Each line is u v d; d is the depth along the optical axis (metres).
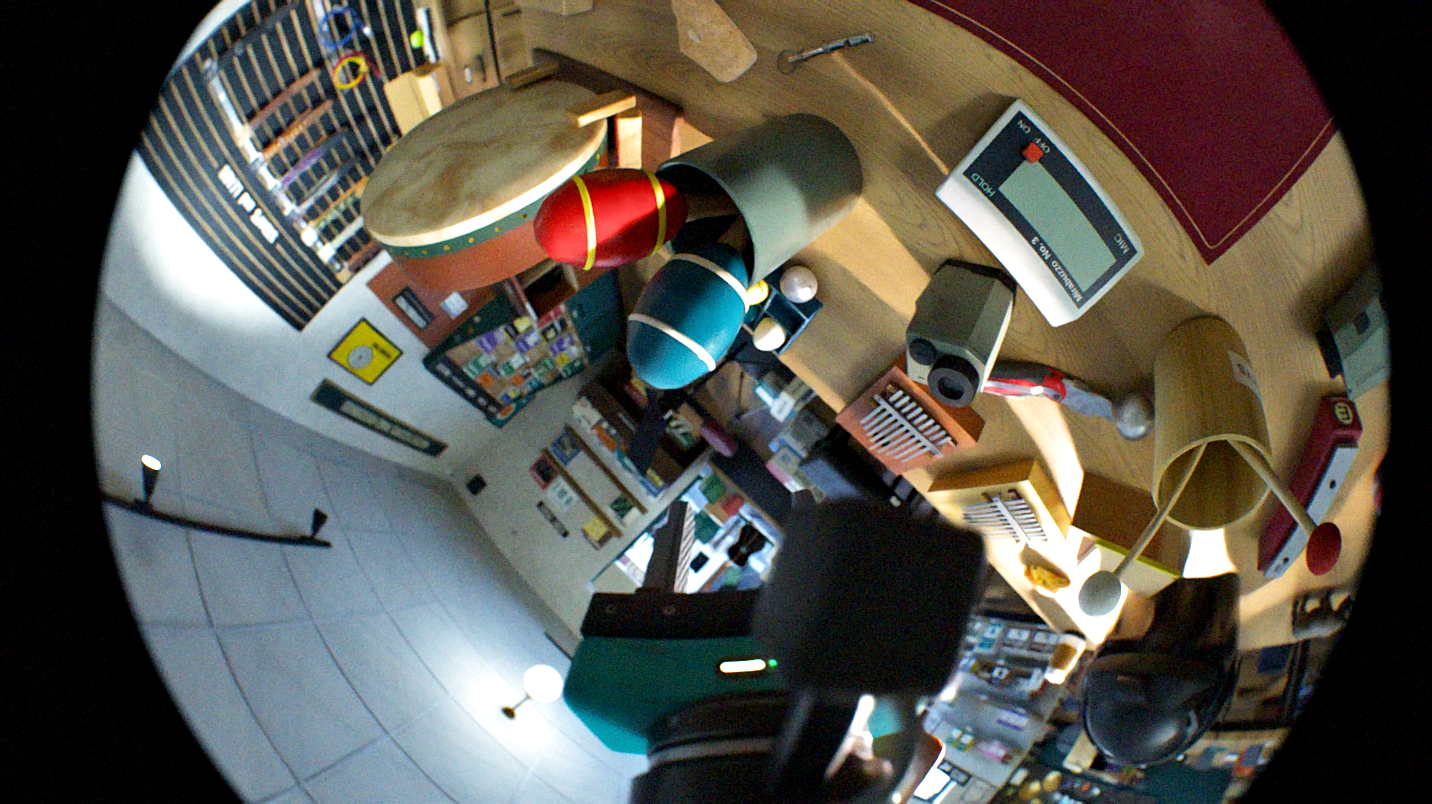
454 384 2.611
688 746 0.057
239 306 0.617
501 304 2.532
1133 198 0.129
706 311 0.215
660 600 0.111
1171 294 0.137
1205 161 0.066
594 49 0.351
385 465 2.319
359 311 1.481
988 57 0.142
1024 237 0.176
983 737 1.424
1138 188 0.121
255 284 0.675
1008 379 0.289
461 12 0.623
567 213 0.190
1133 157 0.110
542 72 0.381
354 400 1.759
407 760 0.521
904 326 0.372
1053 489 0.332
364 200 0.265
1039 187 0.157
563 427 4.150
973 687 2.060
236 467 0.580
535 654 2.296
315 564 0.884
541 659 2.301
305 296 1.038
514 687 1.679
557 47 0.383
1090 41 0.081
